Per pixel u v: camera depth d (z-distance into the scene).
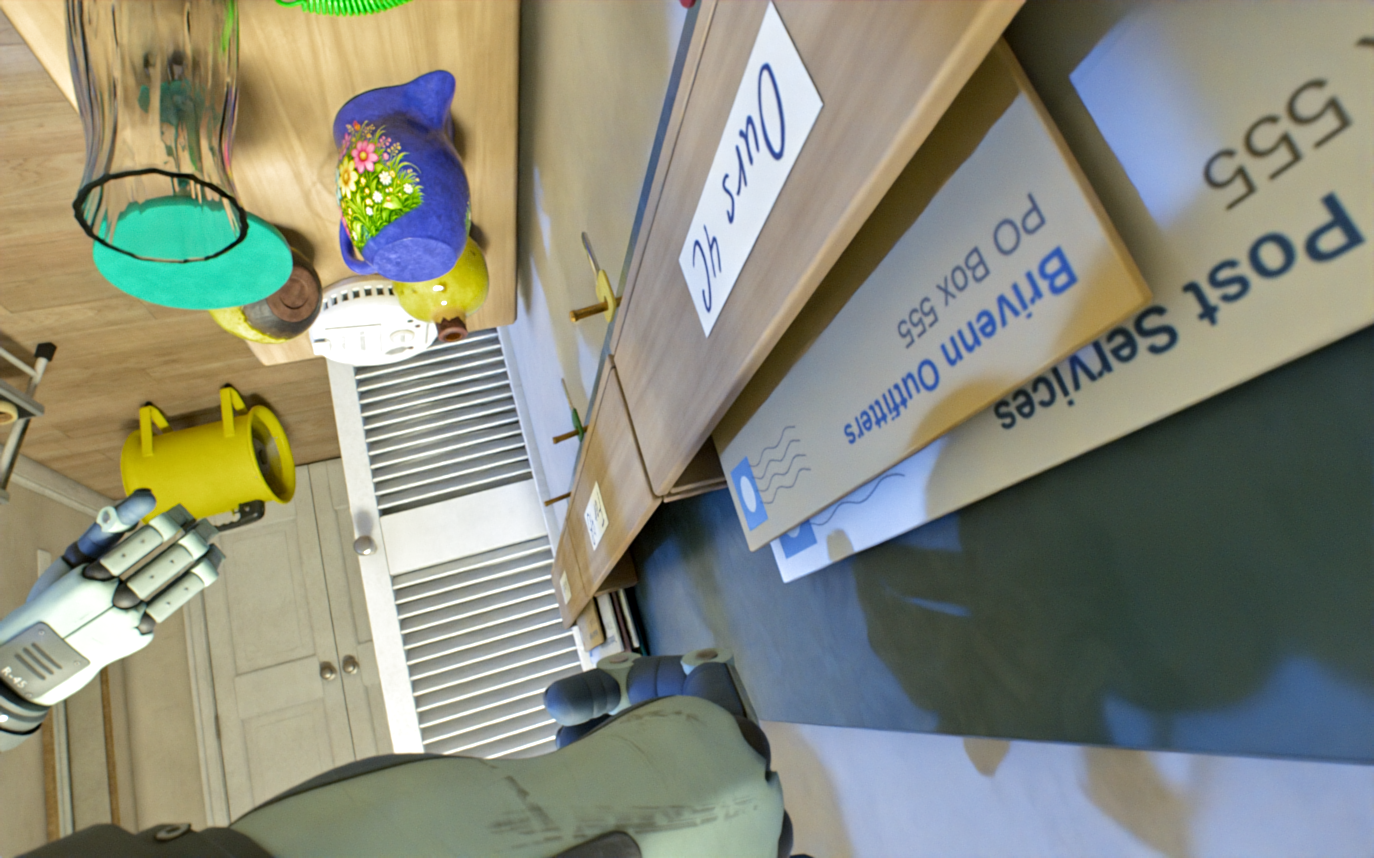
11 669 0.346
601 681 0.166
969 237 0.112
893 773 0.238
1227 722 0.106
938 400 0.128
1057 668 0.139
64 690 0.365
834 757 0.283
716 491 0.316
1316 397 0.086
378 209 0.481
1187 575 0.108
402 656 1.091
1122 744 0.128
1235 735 0.105
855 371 0.153
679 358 0.200
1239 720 0.104
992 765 0.185
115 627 0.358
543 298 0.754
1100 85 0.095
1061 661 0.138
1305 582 0.092
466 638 1.126
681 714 0.119
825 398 0.168
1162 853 0.137
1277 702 0.098
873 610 0.205
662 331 0.210
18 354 1.812
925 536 0.174
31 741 2.032
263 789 2.624
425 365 1.338
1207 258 0.087
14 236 1.453
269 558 2.919
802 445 0.184
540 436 1.063
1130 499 0.116
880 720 0.215
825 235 0.115
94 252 0.365
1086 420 0.110
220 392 2.245
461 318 0.651
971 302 0.115
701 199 0.160
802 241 0.123
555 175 0.563
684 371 0.198
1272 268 0.080
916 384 0.134
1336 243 0.073
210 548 0.412
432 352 1.352
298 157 0.540
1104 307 0.092
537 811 0.098
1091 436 0.110
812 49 0.107
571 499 0.484
